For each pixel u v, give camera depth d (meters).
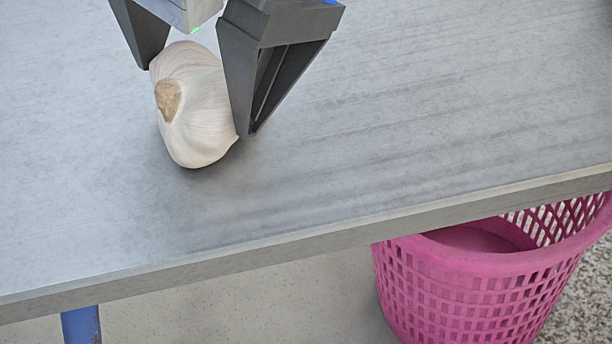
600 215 1.001
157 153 0.690
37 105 0.716
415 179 0.673
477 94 0.709
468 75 0.718
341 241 0.667
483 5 0.754
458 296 1.226
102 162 0.688
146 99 0.716
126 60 0.736
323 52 0.734
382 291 1.166
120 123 0.705
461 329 1.105
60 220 0.664
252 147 0.691
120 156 0.690
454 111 0.702
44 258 0.649
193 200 0.669
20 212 0.668
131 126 0.703
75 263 0.646
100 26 0.754
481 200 0.669
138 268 0.644
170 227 0.658
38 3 0.769
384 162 0.681
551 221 1.194
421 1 0.758
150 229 0.658
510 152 0.682
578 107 0.700
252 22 0.576
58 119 0.708
